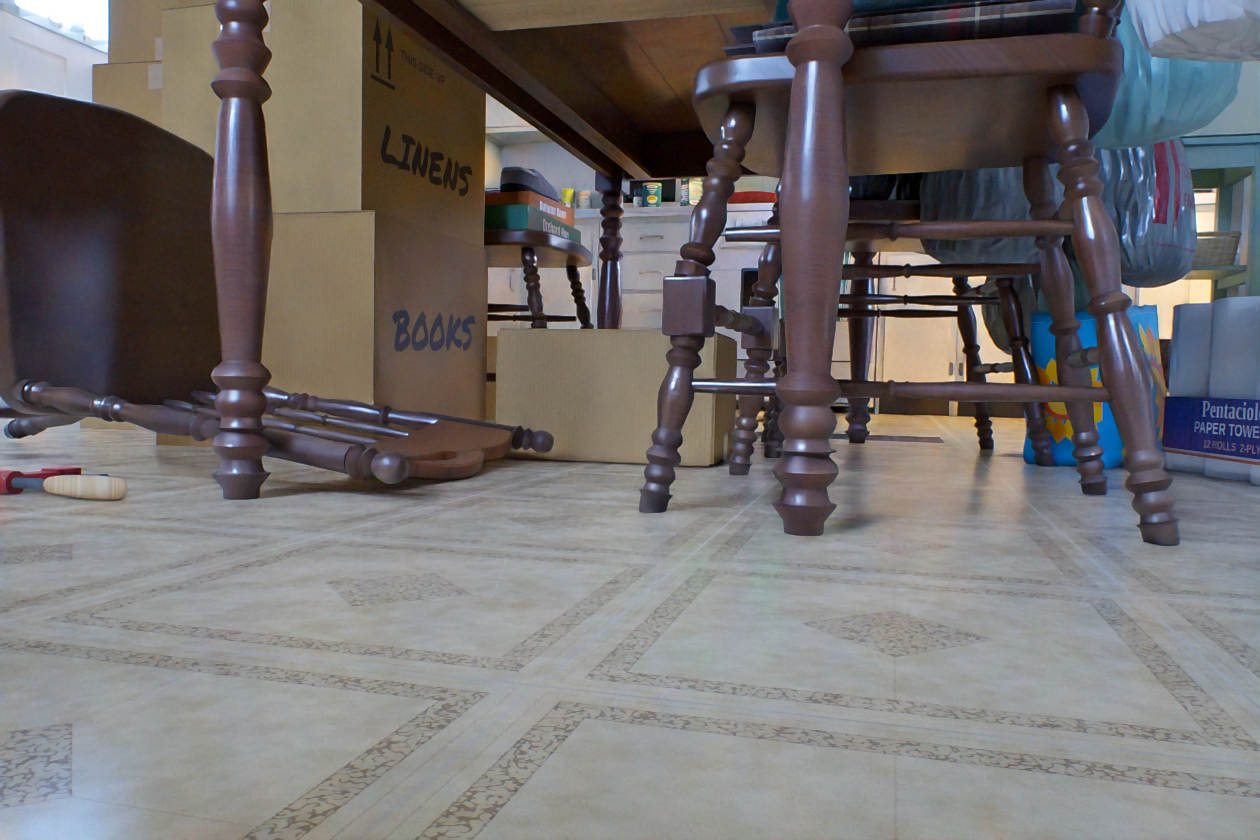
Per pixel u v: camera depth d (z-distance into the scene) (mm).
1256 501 1207
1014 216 1518
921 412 4263
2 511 898
